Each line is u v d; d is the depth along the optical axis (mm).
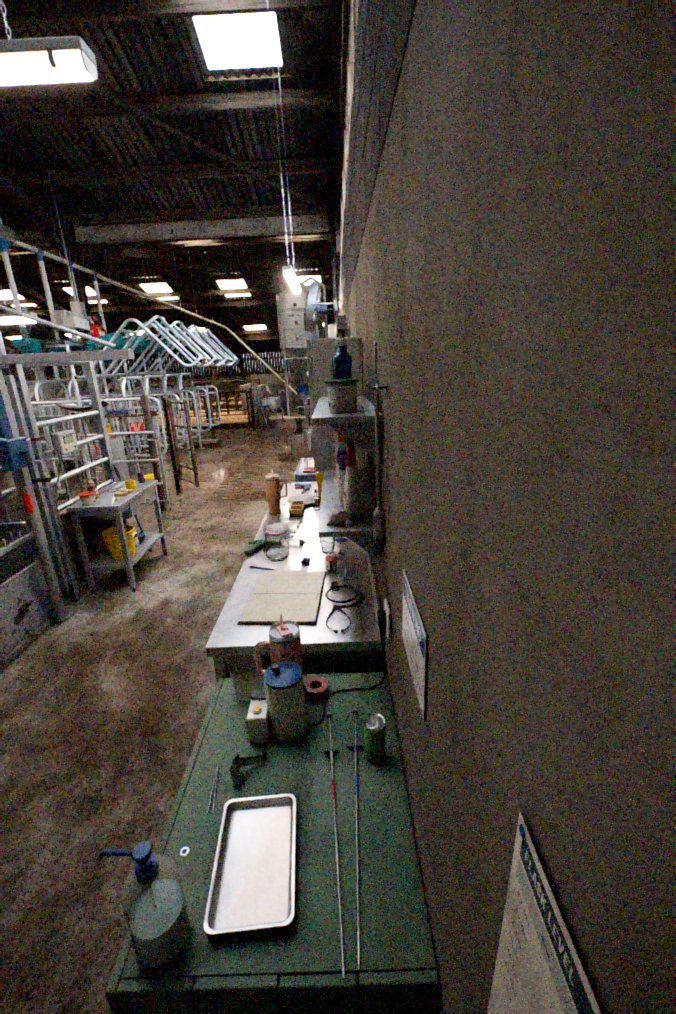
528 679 318
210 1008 731
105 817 1852
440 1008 725
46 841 1767
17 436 3017
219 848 900
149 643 3024
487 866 435
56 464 7249
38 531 3098
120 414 5496
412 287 705
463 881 534
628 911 212
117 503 3544
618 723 214
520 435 314
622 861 215
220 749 1164
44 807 1907
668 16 165
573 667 254
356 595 1701
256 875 868
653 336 180
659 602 183
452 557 522
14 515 4144
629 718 205
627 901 213
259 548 2219
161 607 3477
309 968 734
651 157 177
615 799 219
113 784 1999
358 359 2005
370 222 1357
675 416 170
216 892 839
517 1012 353
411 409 762
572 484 247
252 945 767
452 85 443
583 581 240
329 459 2149
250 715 1161
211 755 1147
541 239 271
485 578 404
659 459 179
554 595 273
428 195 567
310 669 1556
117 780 2017
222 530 5070
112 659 2872
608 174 204
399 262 826
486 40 347
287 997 722
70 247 8999
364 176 1478
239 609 1681
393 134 833
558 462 261
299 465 4027
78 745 2218
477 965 487
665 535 178
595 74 211
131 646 3000
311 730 1211
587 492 232
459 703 518
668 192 169
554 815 286
